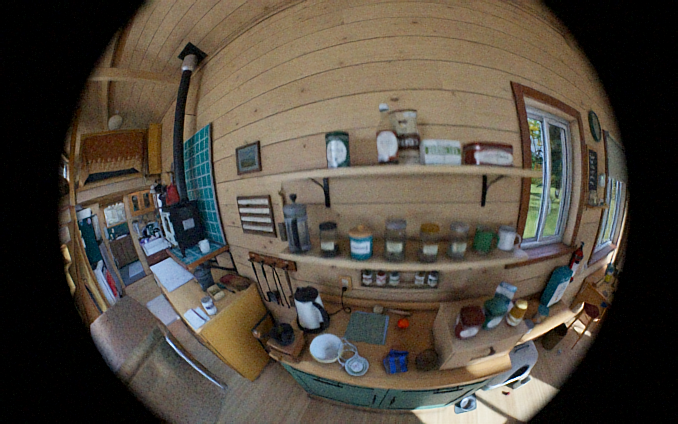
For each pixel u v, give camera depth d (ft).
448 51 1.415
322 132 2.276
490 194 1.759
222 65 2.538
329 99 2.133
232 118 2.717
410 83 1.758
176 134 2.632
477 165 1.297
